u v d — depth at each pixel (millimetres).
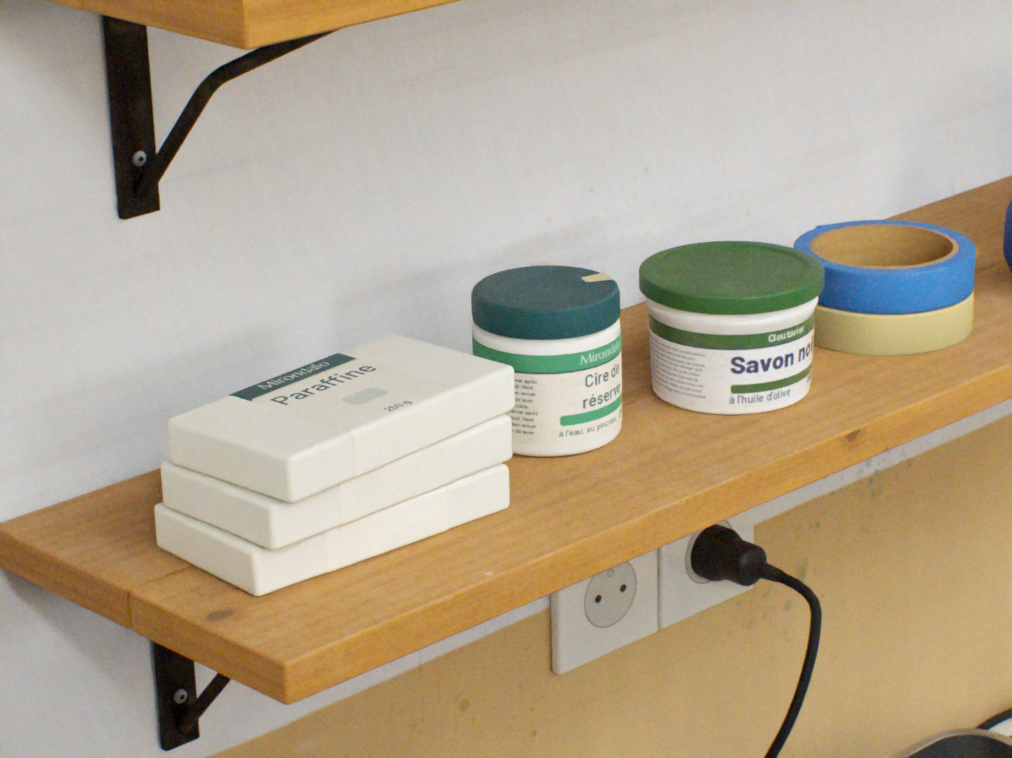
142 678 1464
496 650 1648
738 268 1496
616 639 1706
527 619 1660
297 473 1258
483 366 1356
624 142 1615
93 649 1436
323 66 1445
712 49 1647
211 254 1425
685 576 1737
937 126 1814
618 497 1381
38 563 1344
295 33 1135
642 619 1719
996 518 1974
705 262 1507
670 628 1754
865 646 1903
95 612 1320
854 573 1874
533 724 1687
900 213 1804
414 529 1331
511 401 1361
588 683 1713
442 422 1325
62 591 1335
